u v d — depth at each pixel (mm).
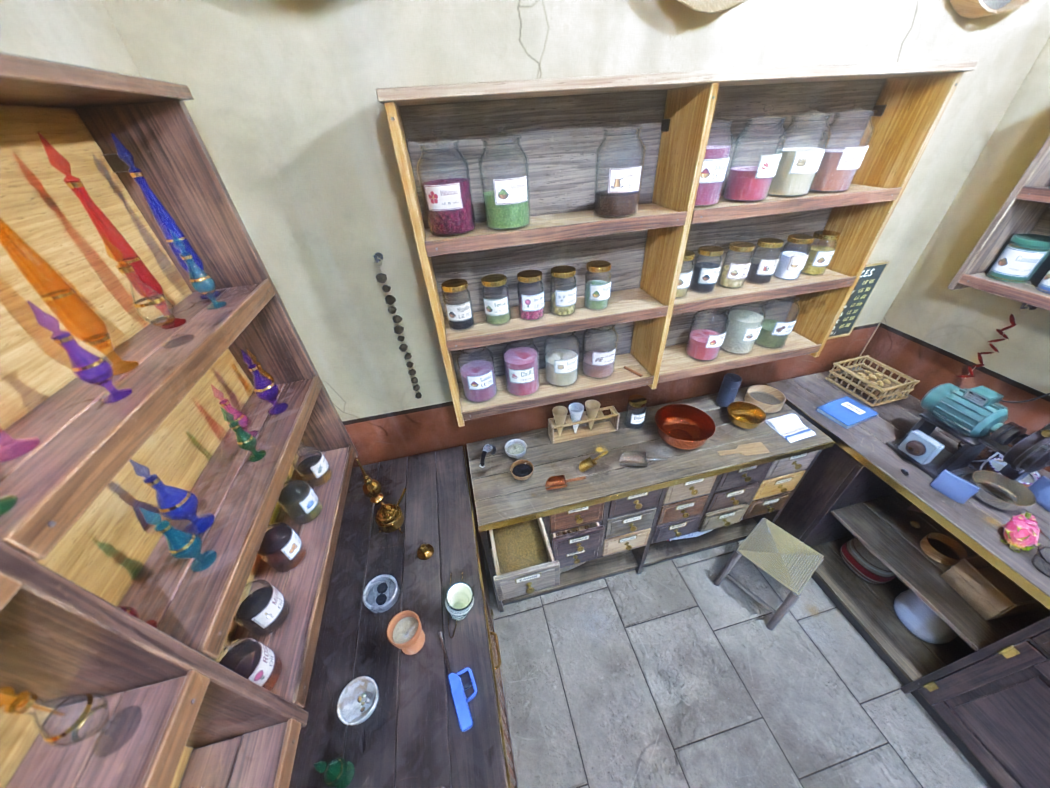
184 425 735
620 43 967
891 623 1675
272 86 866
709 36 1001
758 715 1518
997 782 1288
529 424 1738
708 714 1530
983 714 1272
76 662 397
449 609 1033
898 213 1497
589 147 1086
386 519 1287
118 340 625
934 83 1050
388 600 1124
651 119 1079
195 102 852
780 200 1108
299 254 1092
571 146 1074
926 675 1439
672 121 1049
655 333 1361
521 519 1386
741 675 1629
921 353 1729
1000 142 1359
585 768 1425
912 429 1473
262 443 814
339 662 1029
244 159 934
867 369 1888
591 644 1762
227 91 853
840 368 1849
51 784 387
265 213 1013
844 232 1372
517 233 986
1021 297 1239
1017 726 1185
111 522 557
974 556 1391
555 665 1703
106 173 660
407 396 1485
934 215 1546
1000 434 1235
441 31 876
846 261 1384
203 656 484
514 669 1700
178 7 761
